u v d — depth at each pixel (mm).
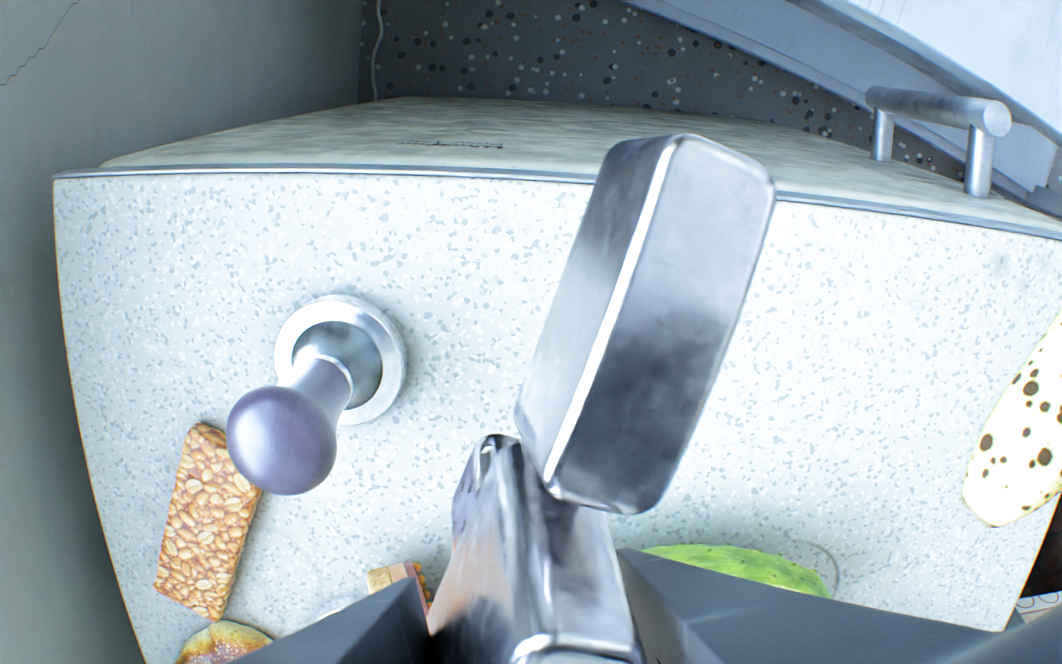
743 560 312
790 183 350
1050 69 405
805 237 319
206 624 400
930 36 408
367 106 790
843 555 368
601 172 90
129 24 462
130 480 370
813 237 318
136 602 399
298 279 332
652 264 71
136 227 327
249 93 718
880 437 346
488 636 75
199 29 580
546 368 86
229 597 391
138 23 475
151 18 493
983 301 324
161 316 340
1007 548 367
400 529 370
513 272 328
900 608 380
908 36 413
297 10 813
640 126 649
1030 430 146
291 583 385
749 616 66
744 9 865
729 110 1116
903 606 379
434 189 318
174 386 351
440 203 320
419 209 321
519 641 66
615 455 75
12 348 374
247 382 348
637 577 87
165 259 331
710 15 870
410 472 359
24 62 344
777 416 344
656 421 75
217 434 350
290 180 319
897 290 324
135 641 514
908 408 341
